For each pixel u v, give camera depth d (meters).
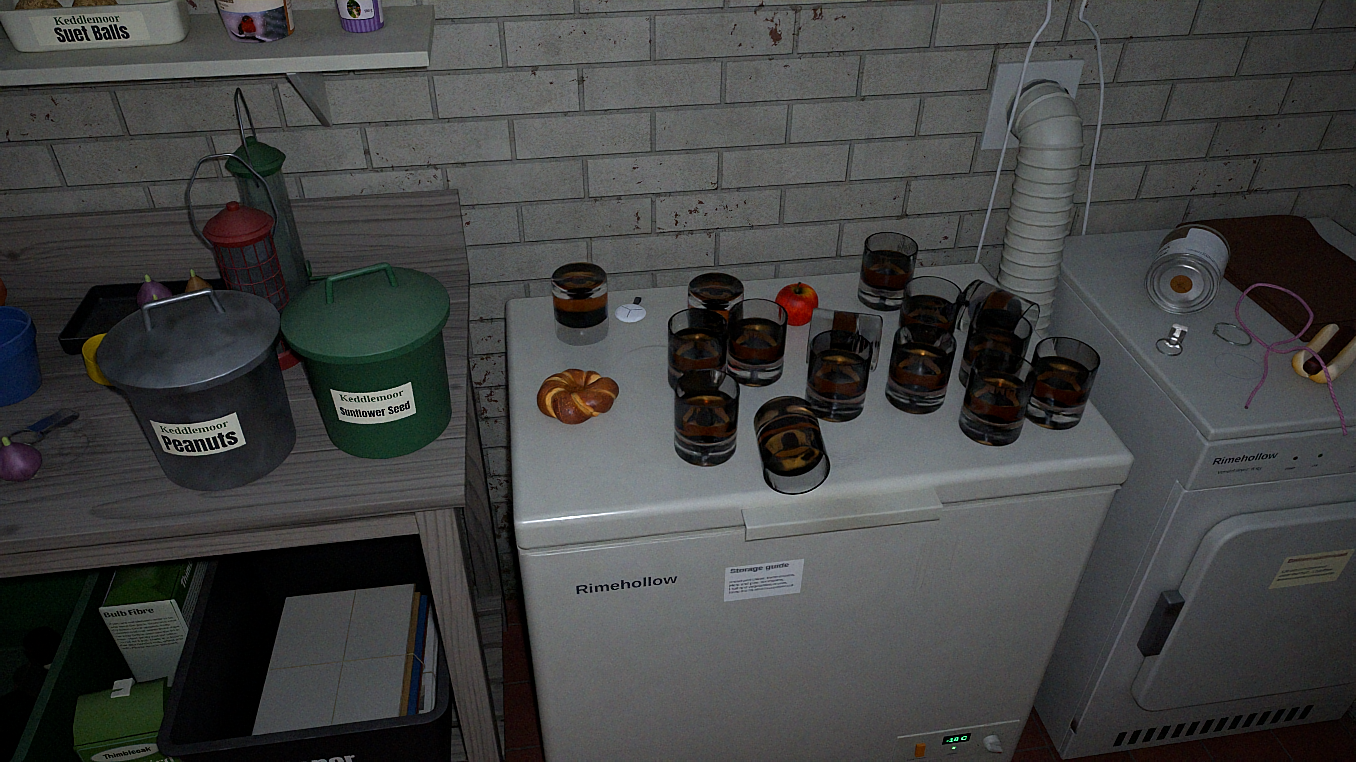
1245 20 1.622
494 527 2.054
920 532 1.348
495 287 1.706
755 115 1.588
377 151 1.526
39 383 1.366
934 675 1.565
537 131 1.547
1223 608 1.576
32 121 1.419
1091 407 1.403
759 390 1.428
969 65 1.594
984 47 1.579
